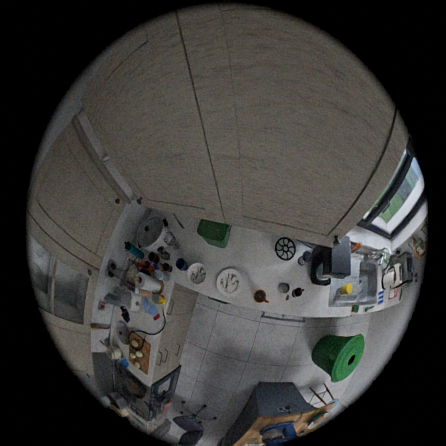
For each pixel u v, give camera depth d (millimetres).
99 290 733
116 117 221
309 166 250
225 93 172
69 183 281
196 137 272
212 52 99
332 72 60
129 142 314
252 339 1449
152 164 393
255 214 475
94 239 520
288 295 875
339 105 106
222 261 1062
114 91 139
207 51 97
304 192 317
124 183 651
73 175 297
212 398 989
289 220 439
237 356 1354
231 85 155
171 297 1044
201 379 1191
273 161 280
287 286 906
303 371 1024
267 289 923
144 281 805
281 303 859
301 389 834
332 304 752
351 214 283
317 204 330
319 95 115
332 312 723
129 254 1137
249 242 1101
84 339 266
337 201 286
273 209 421
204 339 1513
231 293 933
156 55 88
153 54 83
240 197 414
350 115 105
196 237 1181
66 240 299
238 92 170
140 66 103
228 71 132
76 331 224
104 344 564
